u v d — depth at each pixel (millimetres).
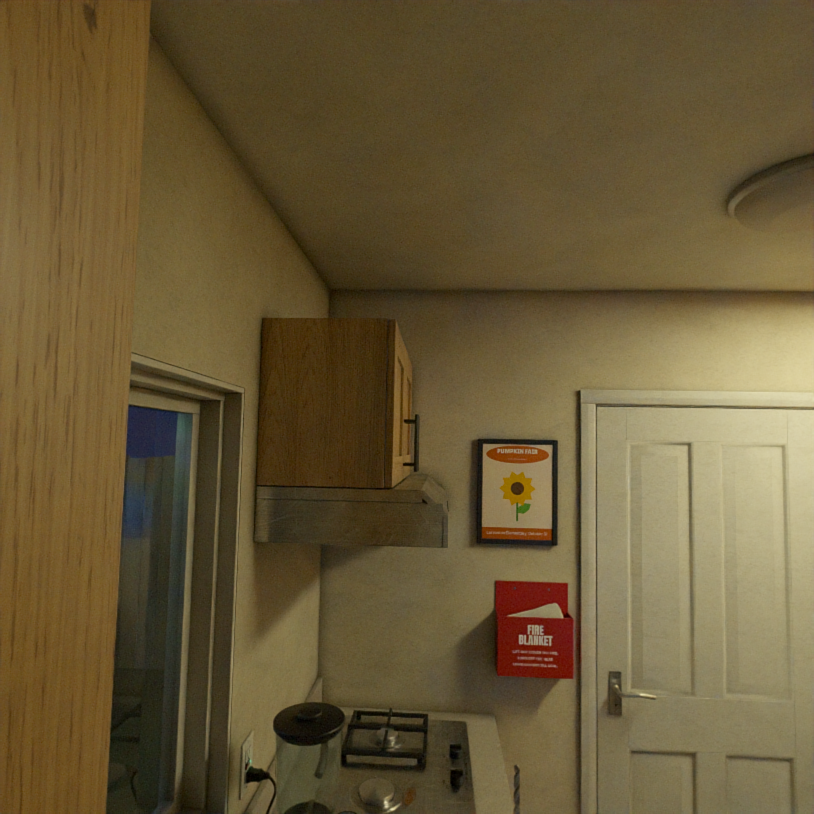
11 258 140
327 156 1130
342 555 2016
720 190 1240
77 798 170
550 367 2017
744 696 1906
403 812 1400
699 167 1143
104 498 181
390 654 1981
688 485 1971
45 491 154
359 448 1278
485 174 1190
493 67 858
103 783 183
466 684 1957
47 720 156
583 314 2024
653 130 1016
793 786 1875
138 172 198
